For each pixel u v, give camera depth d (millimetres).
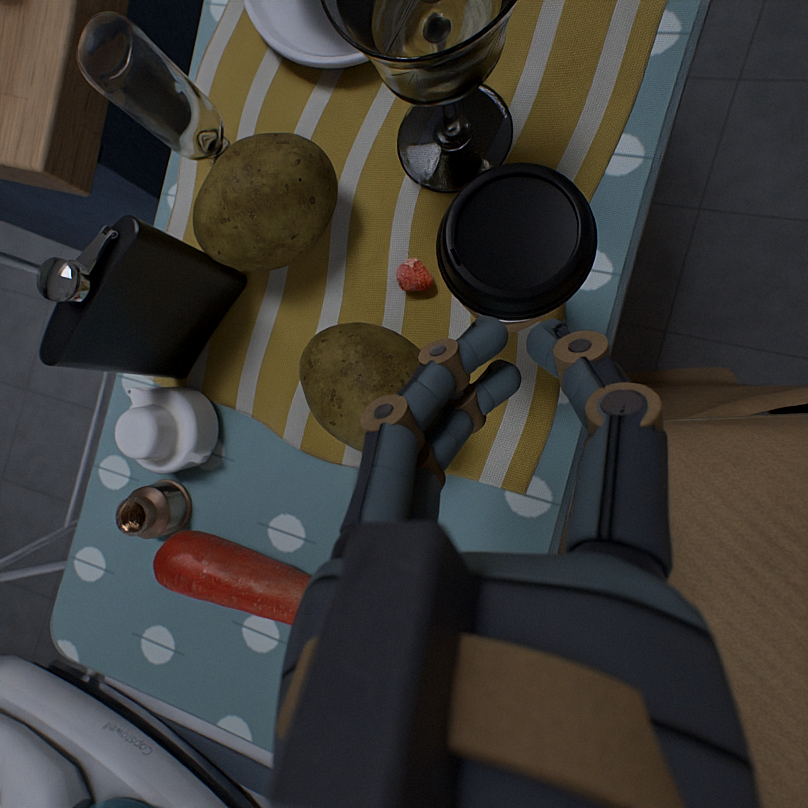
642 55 270
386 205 302
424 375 135
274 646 307
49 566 886
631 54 272
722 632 154
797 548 147
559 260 175
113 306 245
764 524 150
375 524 63
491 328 143
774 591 149
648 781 53
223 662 315
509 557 80
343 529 103
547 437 272
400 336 254
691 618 69
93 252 227
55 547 1418
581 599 67
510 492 277
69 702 336
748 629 151
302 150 256
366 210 305
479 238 180
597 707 55
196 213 263
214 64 335
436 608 54
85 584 343
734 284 1035
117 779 310
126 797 308
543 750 51
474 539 281
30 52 333
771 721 148
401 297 297
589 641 62
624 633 63
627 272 271
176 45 409
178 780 315
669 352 1059
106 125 366
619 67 273
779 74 1037
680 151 1073
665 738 57
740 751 59
